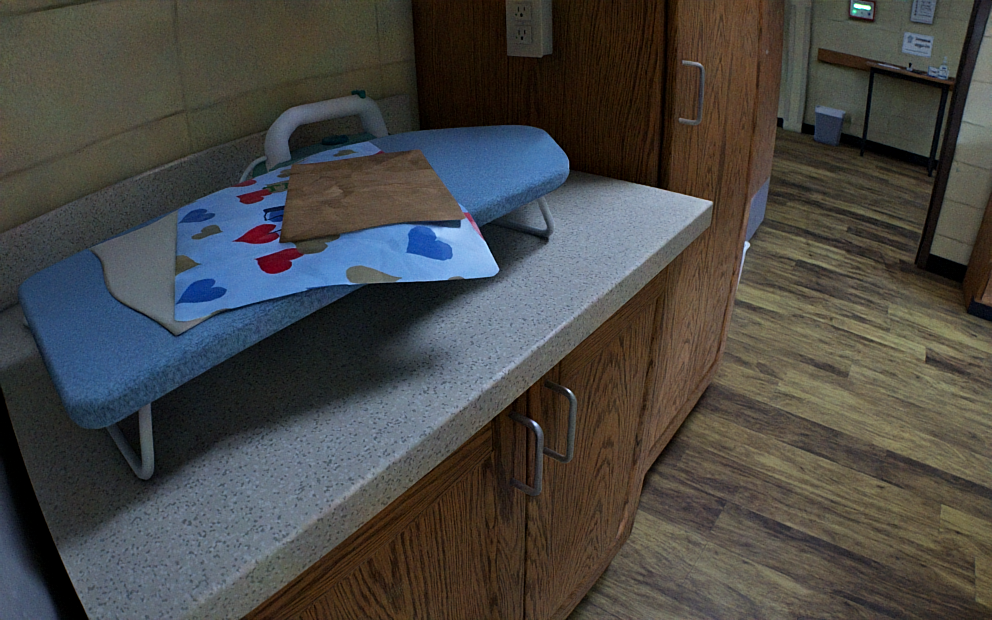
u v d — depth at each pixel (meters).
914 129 4.245
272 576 0.318
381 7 0.980
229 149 0.828
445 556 0.558
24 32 0.524
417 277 0.432
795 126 5.023
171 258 0.447
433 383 0.454
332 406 0.432
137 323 0.357
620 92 0.852
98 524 0.316
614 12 0.793
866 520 1.222
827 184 3.611
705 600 1.112
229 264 0.426
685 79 0.837
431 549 0.531
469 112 1.064
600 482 0.879
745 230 1.456
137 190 0.724
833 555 1.152
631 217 0.742
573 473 0.767
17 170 0.576
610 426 0.826
